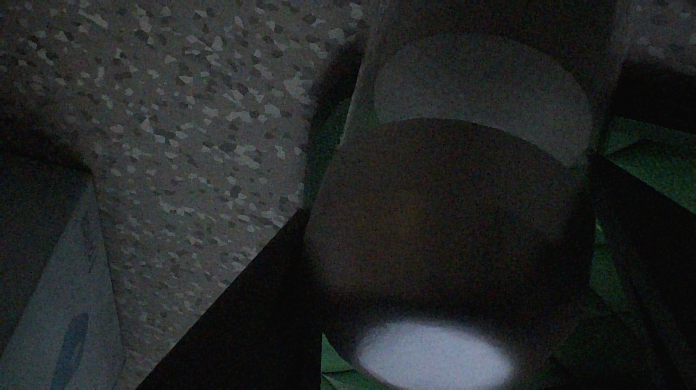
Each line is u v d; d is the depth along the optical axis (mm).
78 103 257
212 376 129
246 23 223
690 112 205
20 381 259
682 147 208
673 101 211
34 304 258
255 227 279
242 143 254
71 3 231
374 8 212
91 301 300
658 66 205
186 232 288
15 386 257
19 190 271
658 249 130
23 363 259
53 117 264
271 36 224
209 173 266
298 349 151
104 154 270
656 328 132
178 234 290
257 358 131
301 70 230
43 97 259
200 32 229
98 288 304
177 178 271
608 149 213
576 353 269
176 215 283
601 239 233
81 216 276
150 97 249
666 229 133
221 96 243
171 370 132
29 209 268
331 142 232
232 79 237
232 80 238
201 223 283
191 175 268
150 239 295
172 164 267
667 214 136
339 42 221
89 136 266
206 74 238
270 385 135
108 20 233
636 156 212
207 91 243
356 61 224
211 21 225
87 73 248
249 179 264
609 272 241
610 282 244
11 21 240
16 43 246
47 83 254
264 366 134
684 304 120
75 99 256
